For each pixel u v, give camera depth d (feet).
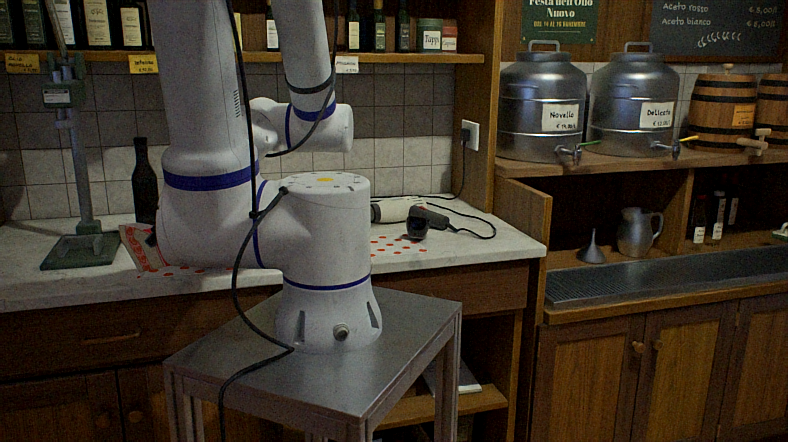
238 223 3.316
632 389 6.088
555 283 6.022
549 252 7.126
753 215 8.664
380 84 6.515
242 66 2.971
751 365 6.570
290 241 3.321
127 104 5.811
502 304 5.333
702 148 6.965
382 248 5.142
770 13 7.773
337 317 3.428
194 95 3.058
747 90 6.661
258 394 3.091
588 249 6.838
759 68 8.020
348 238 3.359
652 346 6.017
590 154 6.695
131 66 5.040
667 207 7.067
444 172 7.017
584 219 7.783
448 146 6.947
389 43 6.429
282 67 6.159
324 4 6.124
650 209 7.344
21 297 4.079
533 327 5.619
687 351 6.217
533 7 6.807
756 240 7.680
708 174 8.214
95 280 4.379
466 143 6.491
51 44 4.986
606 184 7.745
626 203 7.763
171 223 3.329
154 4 2.899
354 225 3.366
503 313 5.449
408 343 3.565
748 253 6.976
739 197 8.493
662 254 7.111
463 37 6.438
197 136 3.150
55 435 4.450
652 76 6.291
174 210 3.328
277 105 4.087
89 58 4.941
